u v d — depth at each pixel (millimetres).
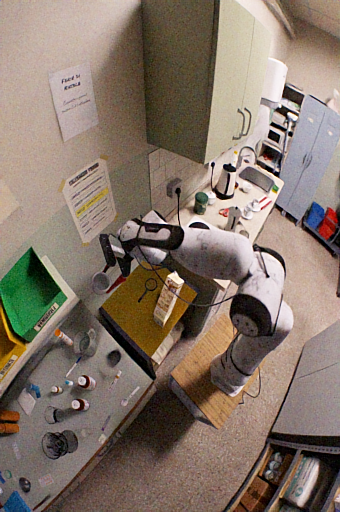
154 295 1145
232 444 1381
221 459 1325
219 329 1060
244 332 392
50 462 624
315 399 1025
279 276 391
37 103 315
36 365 835
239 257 378
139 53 421
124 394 805
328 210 2151
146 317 1083
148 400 1451
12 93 237
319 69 1005
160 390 1625
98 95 445
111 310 1101
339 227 2030
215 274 432
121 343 1624
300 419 1060
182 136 621
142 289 1164
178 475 1275
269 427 1419
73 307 937
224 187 1355
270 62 736
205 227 1166
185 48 352
